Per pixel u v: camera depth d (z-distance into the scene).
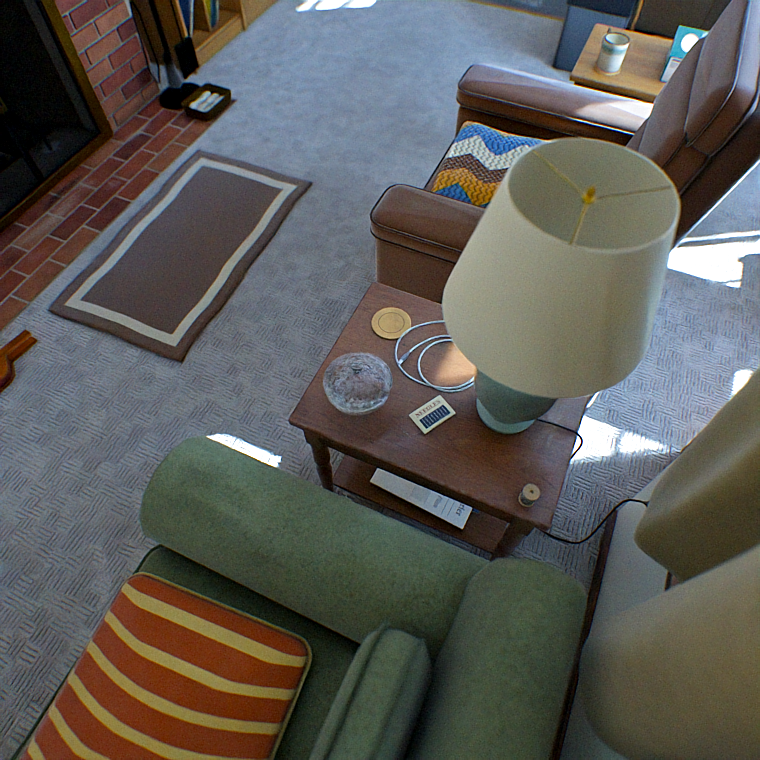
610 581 1.437
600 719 0.788
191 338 1.998
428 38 3.134
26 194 2.334
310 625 1.102
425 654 0.782
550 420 1.184
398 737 0.716
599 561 1.564
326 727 0.722
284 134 2.657
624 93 1.908
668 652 0.591
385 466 1.240
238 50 3.060
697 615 0.549
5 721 1.382
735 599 0.493
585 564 1.593
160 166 2.521
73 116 2.571
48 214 2.351
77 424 1.827
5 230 2.300
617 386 1.912
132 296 2.111
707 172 1.181
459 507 1.483
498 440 1.159
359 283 2.156
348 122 2.709
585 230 0.943
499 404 1.037
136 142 2.614
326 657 1.064
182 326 2.030
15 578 1.566
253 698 0.940
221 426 1.825
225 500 1.048
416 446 1.151
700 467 0.848
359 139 2.638
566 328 0.735
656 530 0.905
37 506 1.678
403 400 1.209
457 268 0.874
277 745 0.934
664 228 0.769
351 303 2.103
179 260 2.210
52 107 2.308
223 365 1.952
